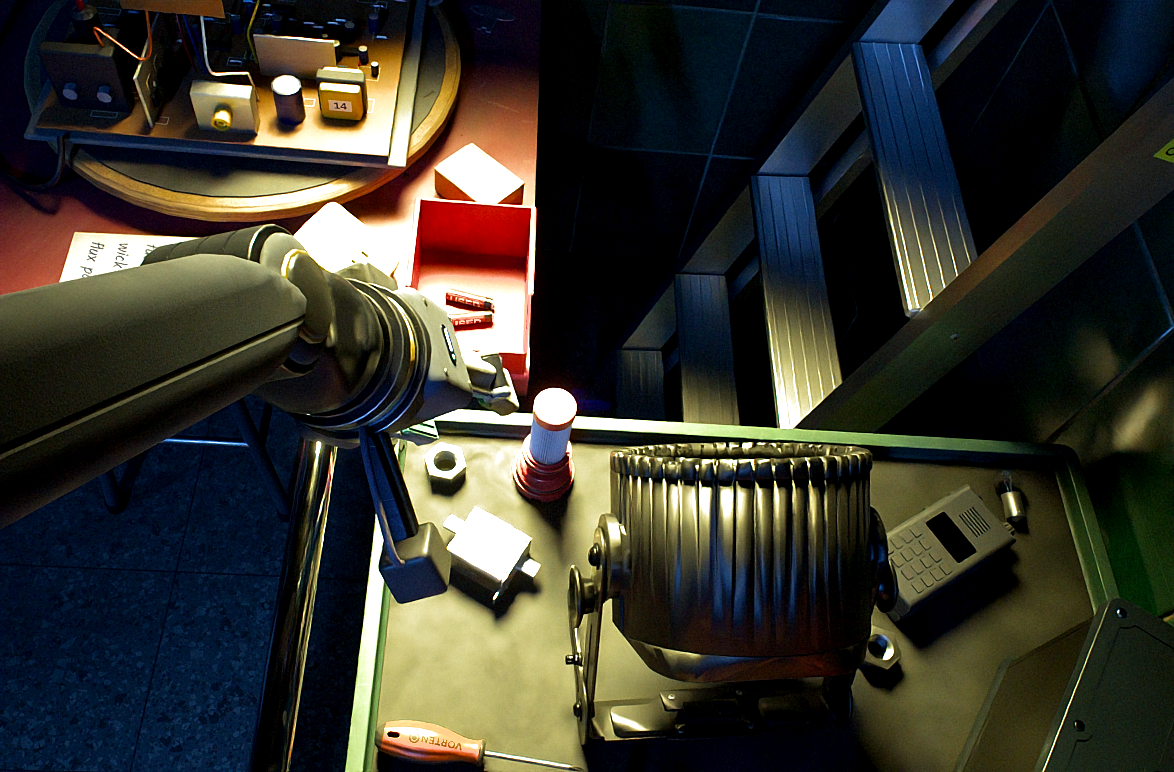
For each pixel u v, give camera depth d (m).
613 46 1.389
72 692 1.414
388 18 0.961
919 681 0.750
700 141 1.545
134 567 1.519
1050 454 0.854
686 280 1.386
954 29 1.000
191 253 0.315
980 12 0.964
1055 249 0.747
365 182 0.885
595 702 0.710
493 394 0.506
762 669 0.559
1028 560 0.814
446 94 0.952
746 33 1.370
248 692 1.441
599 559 0.612
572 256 1.792
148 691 1.426
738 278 1.381
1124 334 0.828
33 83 0.901
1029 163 0.993
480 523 0.747
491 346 0.843
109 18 0.918
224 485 1.605
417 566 0.404
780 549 0.550
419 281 0.871
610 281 1.855
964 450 0.847
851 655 0.575
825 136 1.155
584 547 0.777
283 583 0.588
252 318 0.280
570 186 1.634
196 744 1.396
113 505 1.541
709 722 0.695
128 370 0.221
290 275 0.315
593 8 1.336
